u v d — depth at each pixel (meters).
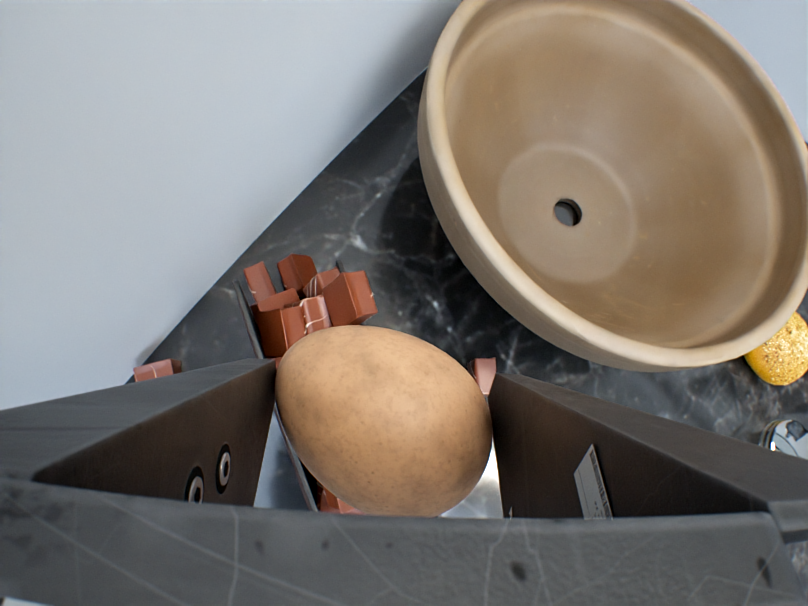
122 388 0.071
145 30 0.150
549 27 0.362
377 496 0.111
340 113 0.345
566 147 0.428
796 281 0.298
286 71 0.246
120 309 0.263
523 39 0.361
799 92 0.472
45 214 0.167
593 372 0.396
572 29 0.368
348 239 0.386
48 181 0.158
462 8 0.298
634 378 0.401
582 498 0.072
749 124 0.360
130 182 0.200
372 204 0.396
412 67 0.403
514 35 0.353
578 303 0.370
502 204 0.405
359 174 0.400
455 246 0.290
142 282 0.266
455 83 0.325
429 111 0.277
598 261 0.409
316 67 0.269
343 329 0.124
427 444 0.108
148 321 0.305
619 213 0.424
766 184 0.352
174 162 0.218
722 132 0.375
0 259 0.160
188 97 0.195
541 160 0.422
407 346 0.120
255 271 0.343
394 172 0.406
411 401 0.110
